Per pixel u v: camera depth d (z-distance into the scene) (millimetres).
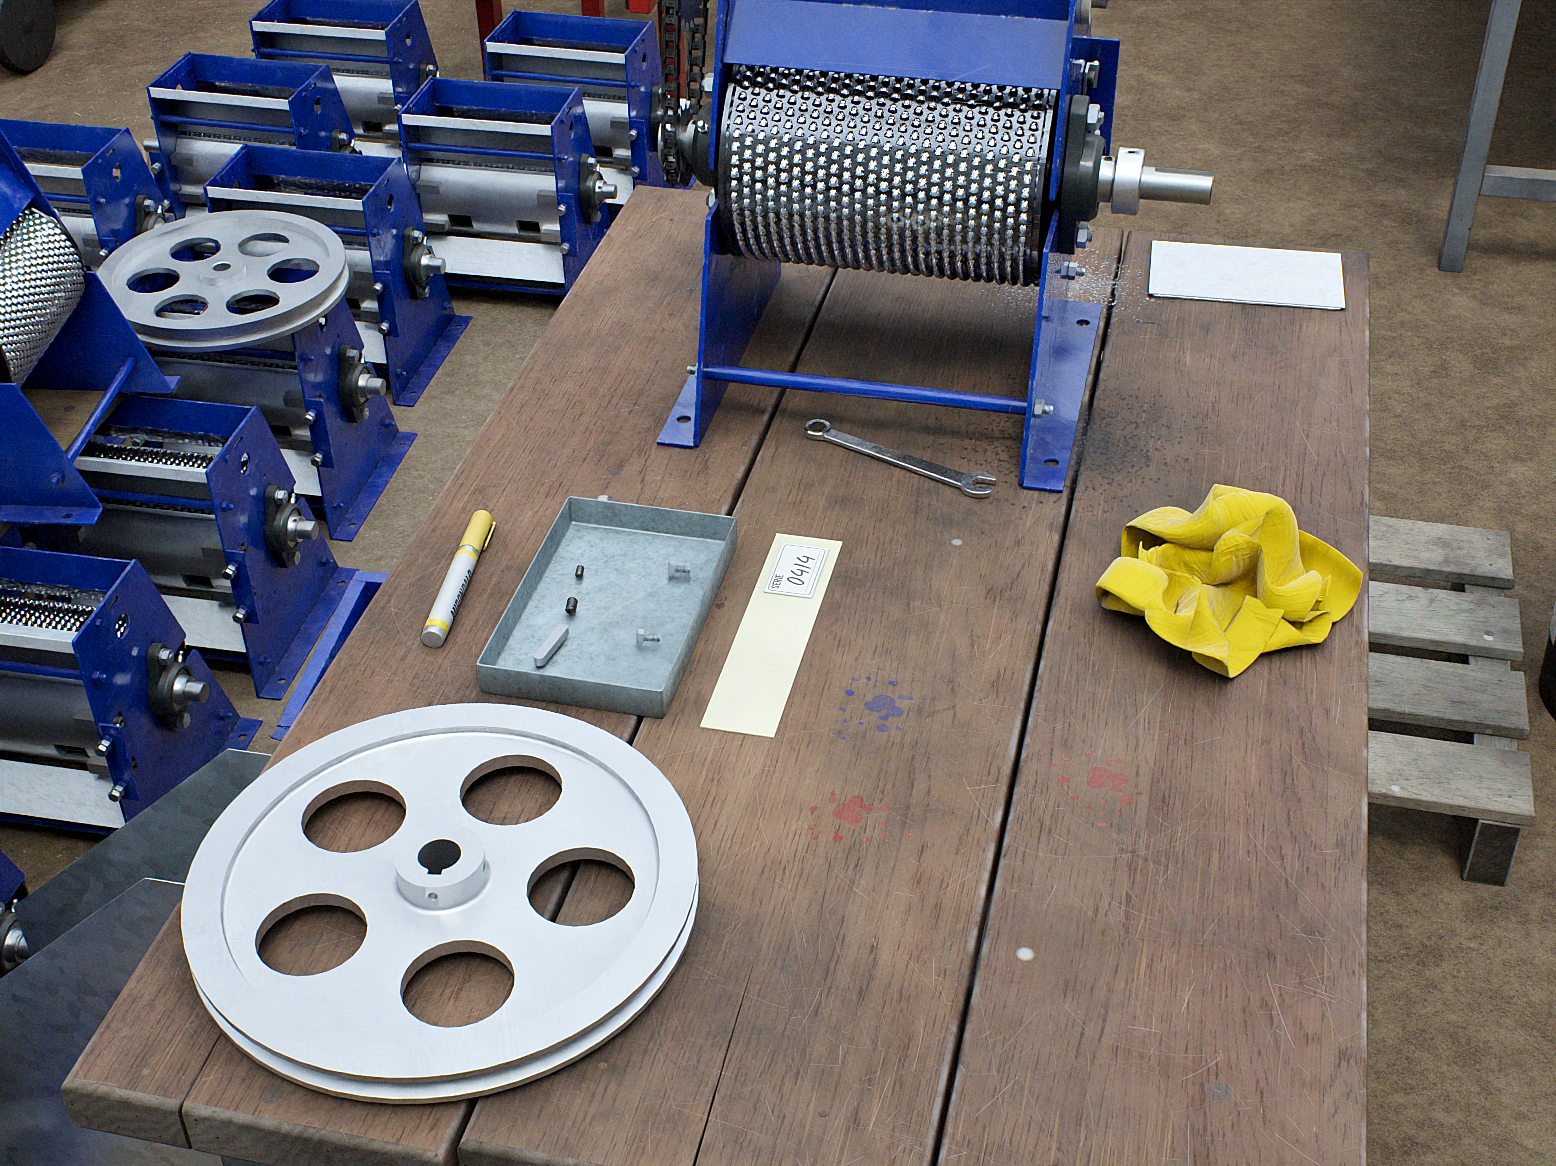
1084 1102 1068
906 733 1304
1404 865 2368
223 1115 1073
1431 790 2297
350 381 2880
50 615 2355
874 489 1526
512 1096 1078
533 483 1540
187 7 4583
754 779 1272
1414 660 2481
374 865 1183
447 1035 1080
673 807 1209
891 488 1526
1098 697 1329
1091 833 1229
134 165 3247
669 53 1525
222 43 4411
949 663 1360
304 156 3142
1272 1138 1048
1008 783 1271
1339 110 4036
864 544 1470
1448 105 4046
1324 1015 1112
